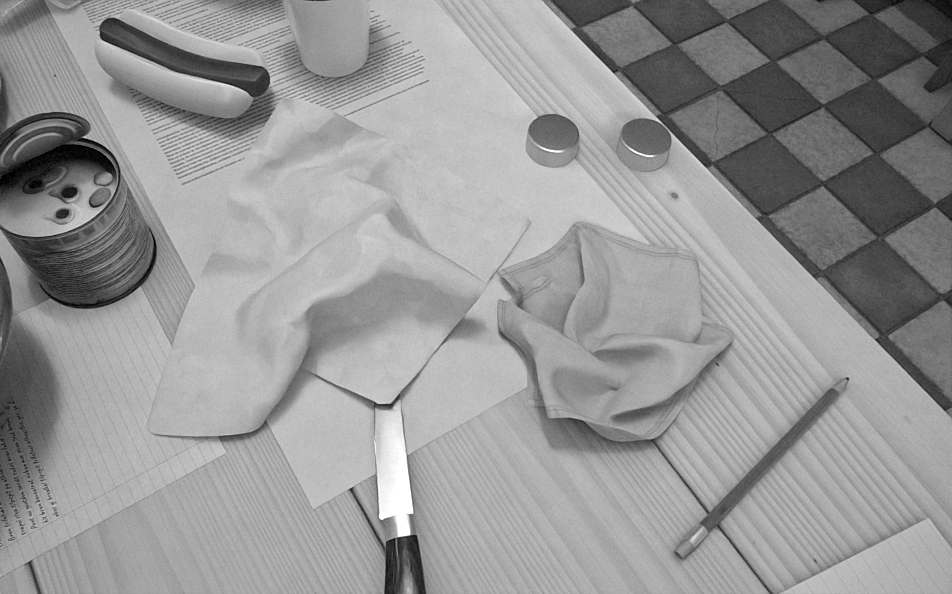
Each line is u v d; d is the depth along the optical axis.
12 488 0.509
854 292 1.539
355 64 0.693
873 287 1.546
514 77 0.706
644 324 0.577
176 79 0.639
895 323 1.506
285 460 0.523
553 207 0.634
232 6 0.743
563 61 0.718
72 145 0.558
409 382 0.553
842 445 0.538
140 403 0.540
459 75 0.705
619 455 0.530
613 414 0.529
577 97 0.696
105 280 0.560
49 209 0.536
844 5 1.964
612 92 0.700
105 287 0.564
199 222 0.618
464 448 0.530
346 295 0.520
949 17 1.957
